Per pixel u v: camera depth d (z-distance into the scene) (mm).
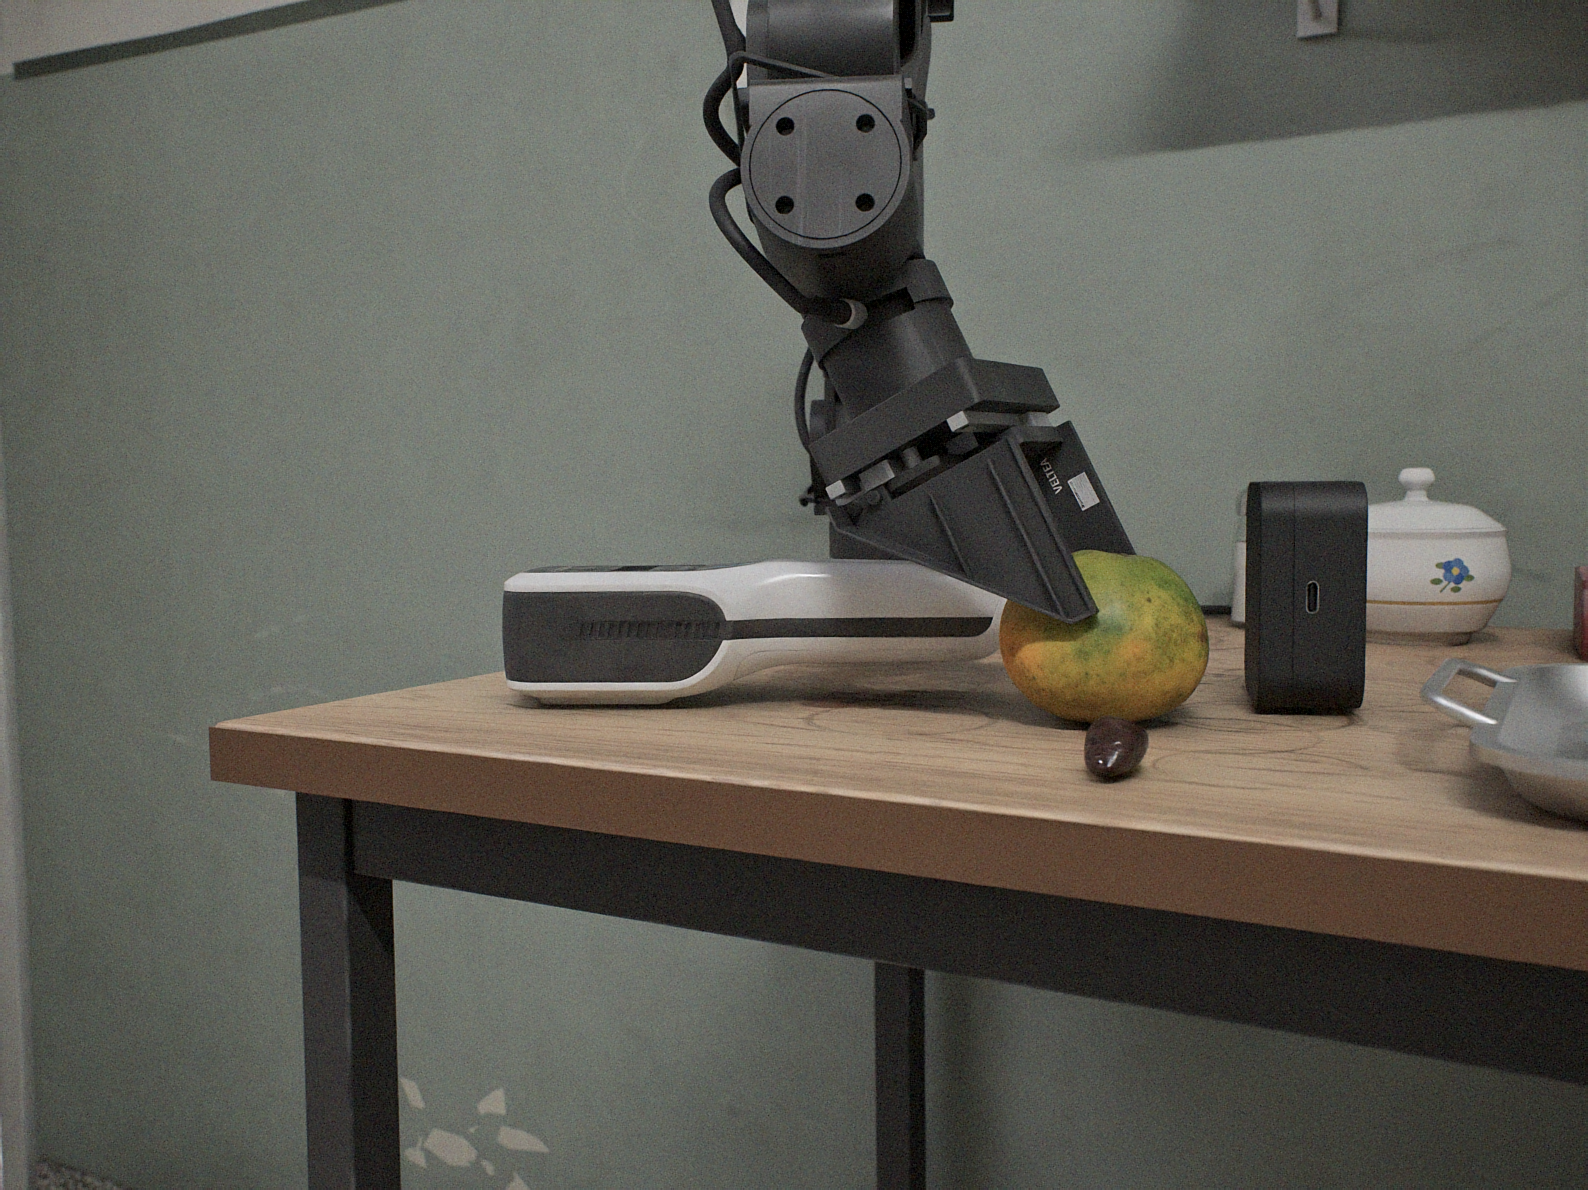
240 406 1491
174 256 1520
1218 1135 1059
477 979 1394
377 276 1388
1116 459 1057
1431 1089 987
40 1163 1729
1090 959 482
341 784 600
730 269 1201
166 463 1551
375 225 1384
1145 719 592
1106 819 446
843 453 597
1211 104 1007
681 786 518
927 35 841
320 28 1398
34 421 1651
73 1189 1700
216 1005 1578
